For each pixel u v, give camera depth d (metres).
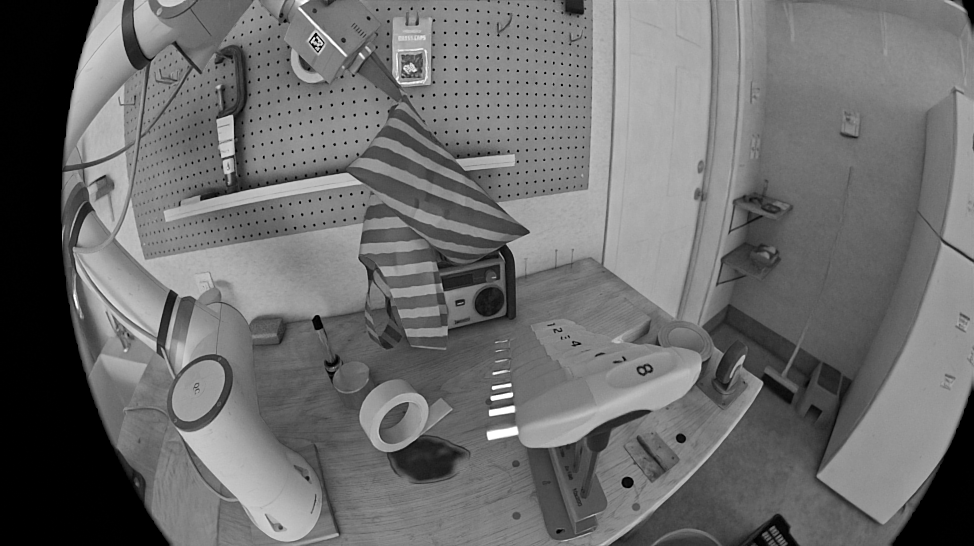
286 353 0.452
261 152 0.428
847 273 0.957
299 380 0.401
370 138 0.543
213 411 0.113
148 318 0.102
